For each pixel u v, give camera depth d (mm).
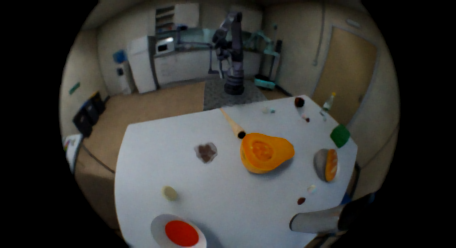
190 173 272
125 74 1594
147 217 95
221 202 207
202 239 79
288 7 1322
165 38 1647
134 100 1727
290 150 316
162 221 95
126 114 1331
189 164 298
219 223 149
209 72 842
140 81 1731
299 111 608
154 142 338
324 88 1385
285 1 1241
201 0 1465
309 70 1626
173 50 1830
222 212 180
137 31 1282
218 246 76
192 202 194
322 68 1306
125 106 1514
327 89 1322
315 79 1544
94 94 805
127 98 1772
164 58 1730
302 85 1905
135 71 1531
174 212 151
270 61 2709
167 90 2152
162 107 1629
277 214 163
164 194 164
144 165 246
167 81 2120
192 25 1700
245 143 277
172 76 2104
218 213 176
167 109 1599
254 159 240
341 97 1044
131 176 188
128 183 160
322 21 809
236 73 812
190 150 343
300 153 349
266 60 2858
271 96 2271
